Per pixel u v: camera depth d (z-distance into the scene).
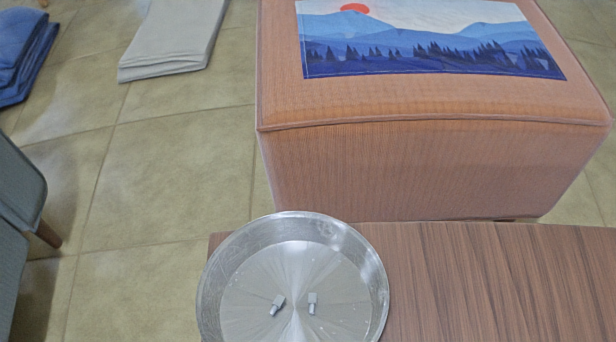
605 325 0.334
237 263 0.331
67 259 0.856
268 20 0.515
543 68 0.485
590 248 0.358
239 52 1.077
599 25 1.200
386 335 0.330
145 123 0.986
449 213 0.669
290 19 0.511
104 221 0.886
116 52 1.107
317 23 0.505
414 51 0.485
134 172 0.931
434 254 0.353
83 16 1.210
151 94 1.024
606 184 0.934
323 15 0.513
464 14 0.523
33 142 0.985
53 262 0.854
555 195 0.630
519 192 0.618
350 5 0.523
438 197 0.620
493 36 0.504
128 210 0.894
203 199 0.900
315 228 0.327
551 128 0.474
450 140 0.491
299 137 0.464
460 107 0.456
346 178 0.552
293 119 0.449
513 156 0.528
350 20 0.508
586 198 0.916
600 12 1.238
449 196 0.619
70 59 1.113
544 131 0.479
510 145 0.504
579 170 0.565
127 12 1.195
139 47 1.038
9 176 0.599
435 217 0.678
